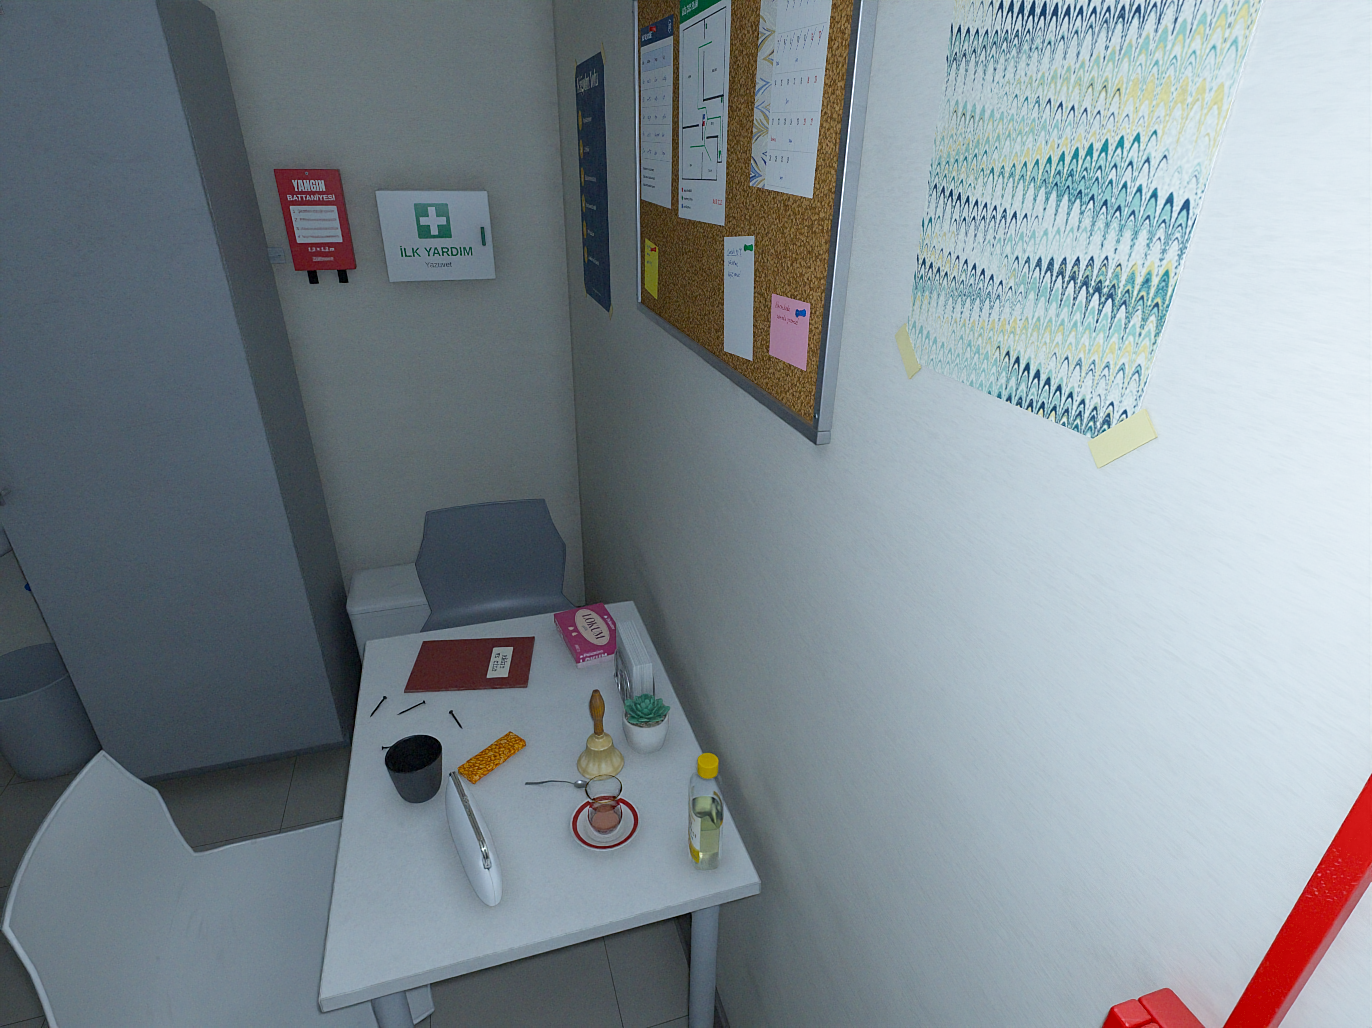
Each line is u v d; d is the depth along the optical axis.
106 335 1.621
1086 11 0.422
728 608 1.187
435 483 2.522
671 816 1.187
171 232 1.575
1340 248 0.318
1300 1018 0.375
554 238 2.294
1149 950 0.462
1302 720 0.357
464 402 2.432
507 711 1.406
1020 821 0.565
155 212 1.552
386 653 1.564
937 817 0.675
